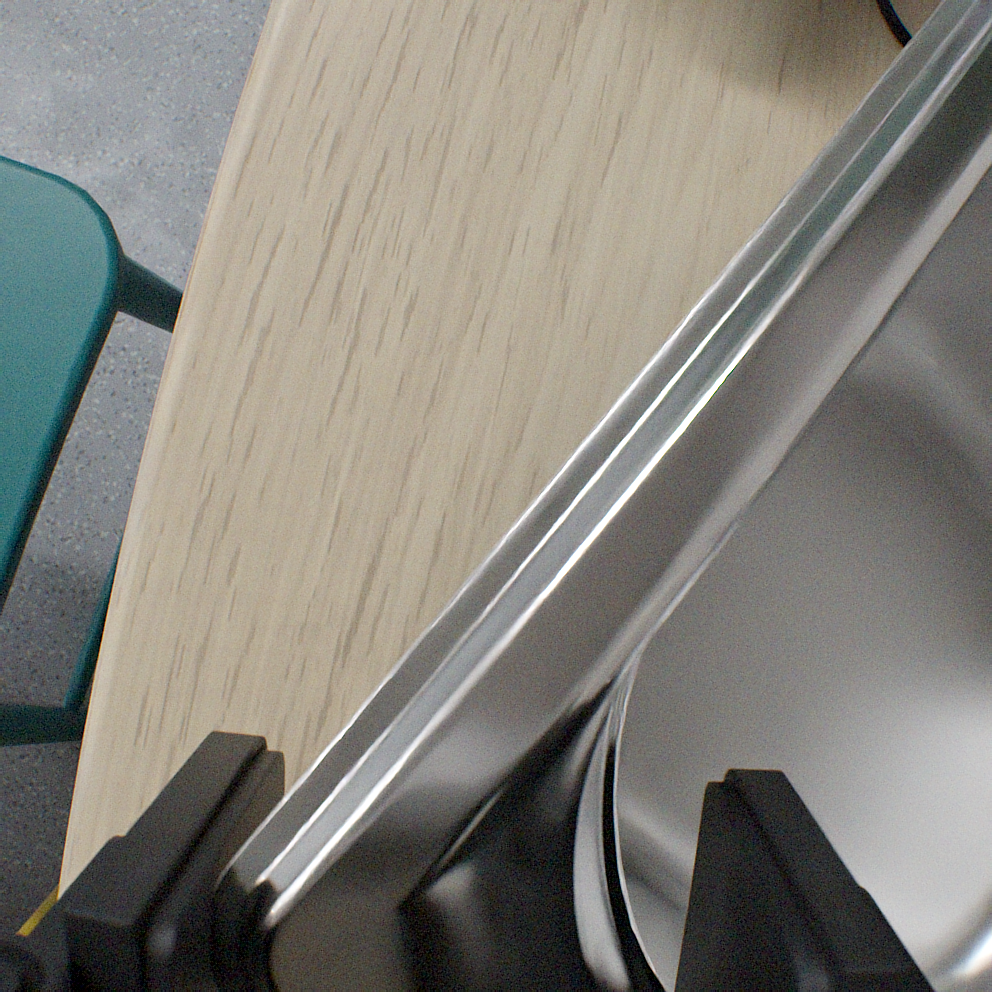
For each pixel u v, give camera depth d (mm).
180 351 168
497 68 180
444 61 178
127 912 62
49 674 856
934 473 191
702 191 186
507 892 75
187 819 77
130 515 167
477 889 74
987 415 189
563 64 182
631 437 79
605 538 75
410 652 76
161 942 63
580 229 181
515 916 75
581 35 183
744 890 79
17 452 429
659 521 76
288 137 173
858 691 186
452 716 73
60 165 877
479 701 73
